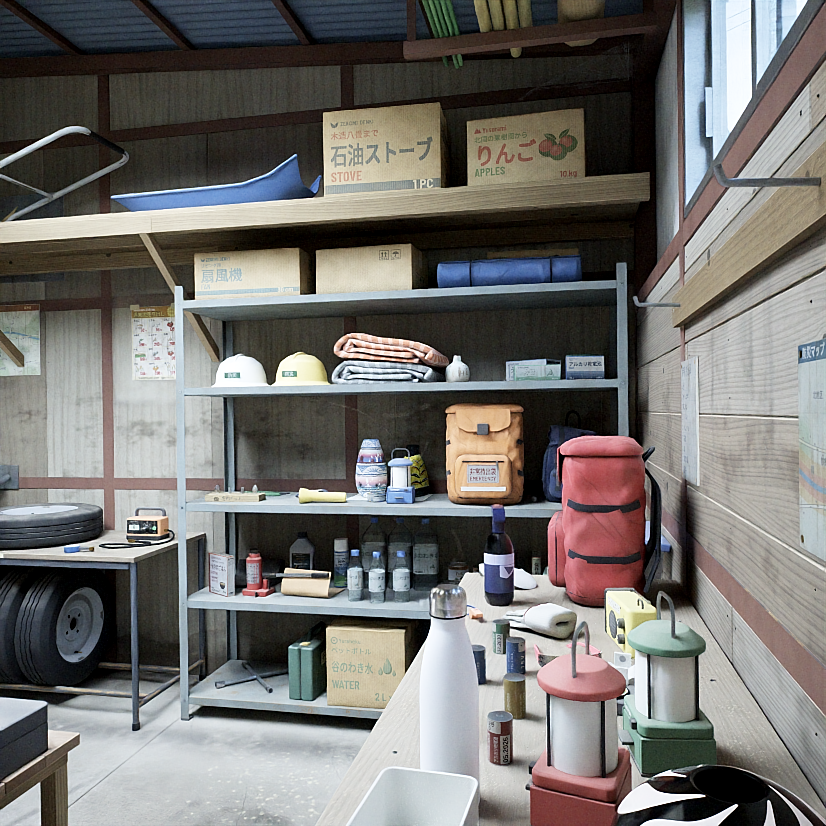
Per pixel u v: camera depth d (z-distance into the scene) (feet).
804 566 3.033
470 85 10.399
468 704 2.717
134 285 11.512
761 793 2.331
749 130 3.798
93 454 11.686
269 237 10.528
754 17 3.931
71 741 5.868
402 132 8.912
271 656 11.074
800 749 3.123
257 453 11.098
